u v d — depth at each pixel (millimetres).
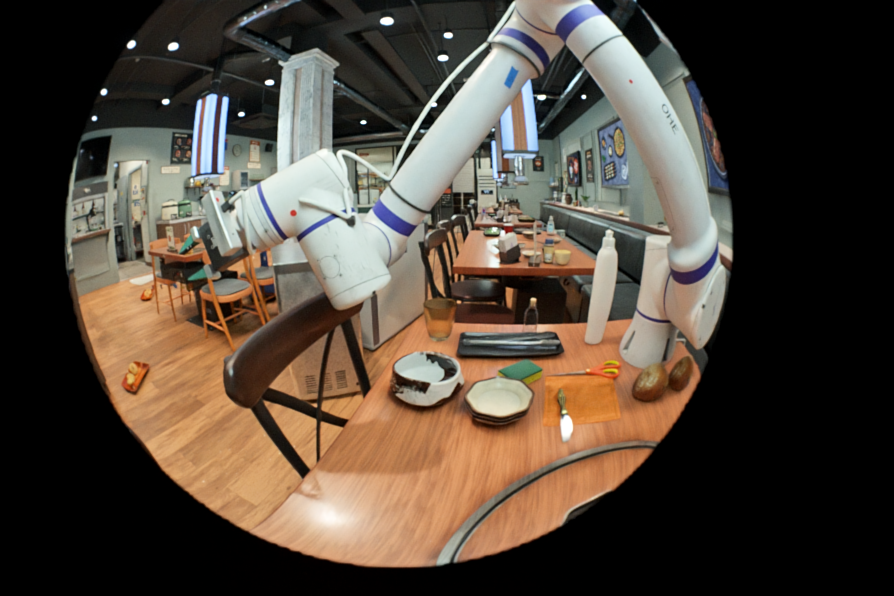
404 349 717
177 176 4663
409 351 706
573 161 5677
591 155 4554
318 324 609
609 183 3699
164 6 999
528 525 155
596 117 4004
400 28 3240
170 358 1619
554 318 1928
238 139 6335
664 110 239
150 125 3687
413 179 509
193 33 2152
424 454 360
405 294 2484
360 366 721
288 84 2836
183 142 4677
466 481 290
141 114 3355
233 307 2415
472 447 365
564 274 1391
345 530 191
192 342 1964
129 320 2008
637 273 1772
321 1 2392
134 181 5375
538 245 2044
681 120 1390
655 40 1145
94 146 2143
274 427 383
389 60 3750
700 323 225
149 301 2678
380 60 4276
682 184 254
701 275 238
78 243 1979
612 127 3268
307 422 1290
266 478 810
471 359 649
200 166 2310
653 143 278
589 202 4939
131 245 4787
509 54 430
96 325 1494
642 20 1128
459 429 415
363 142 9537
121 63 1421
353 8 2287
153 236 4127
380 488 287
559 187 7163
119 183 4647
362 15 2452
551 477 251
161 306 2605
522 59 426
